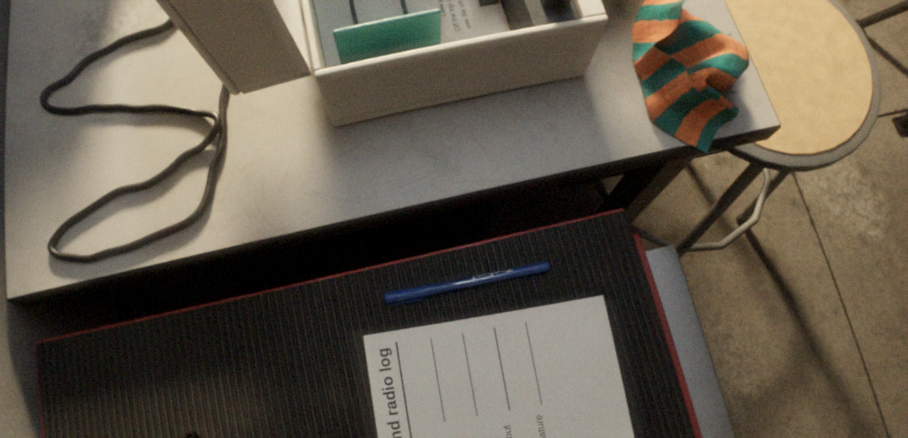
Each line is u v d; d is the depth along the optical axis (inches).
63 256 20.48
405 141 22.15
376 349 21.34
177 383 21.09
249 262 48.96
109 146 22.00
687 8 24.05
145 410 20.78
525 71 21.51
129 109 22.21
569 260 22.58
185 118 22.35
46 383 20.95
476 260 22.54
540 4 20.01
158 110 22.27
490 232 48.17
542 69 21.65
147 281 27.34
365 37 20.05
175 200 21.41
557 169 21.91
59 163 21.79
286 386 21.14
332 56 22.43
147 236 20.74
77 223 21.12
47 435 20.41
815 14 35.39
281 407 20.93
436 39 21.17
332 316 21.88
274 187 21.59
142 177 21.65
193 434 17.99
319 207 21.40
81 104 22.52
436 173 21.81
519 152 22.08
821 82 33.96
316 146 22.06
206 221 21.20
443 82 20.93
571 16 19.89
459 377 21.10
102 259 20.75
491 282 22.07
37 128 22.21
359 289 22.18
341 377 21.27
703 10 24.05
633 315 22.01
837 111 33.43
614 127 22.42
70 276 20.55
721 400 22.33
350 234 49.74
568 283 22.33
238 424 20.73
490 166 21.91
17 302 20.56
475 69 20.60
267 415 20.84
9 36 23.45
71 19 23.68
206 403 20.91
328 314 21.90
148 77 22.86
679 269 23.80
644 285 22.34
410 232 42.72
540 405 20.85
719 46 21.01
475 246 22.69
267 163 21.85
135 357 21.32
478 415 20.73
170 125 22.26
